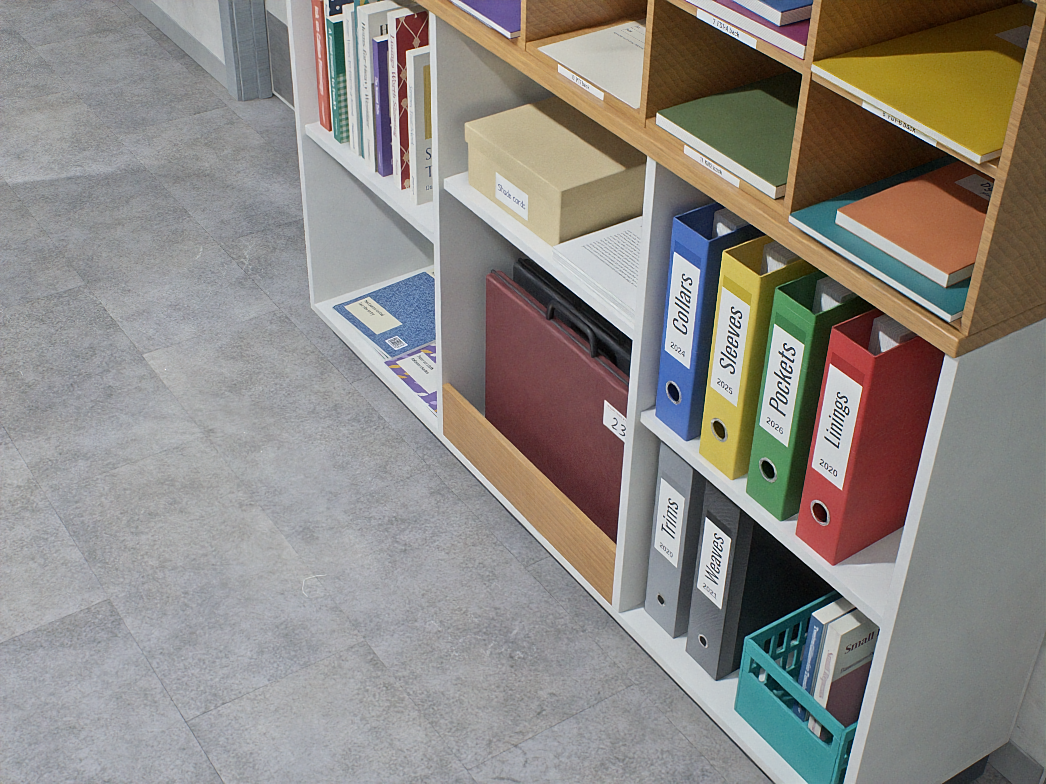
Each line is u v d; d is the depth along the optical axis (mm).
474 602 2413
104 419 2776
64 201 3416
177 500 2599
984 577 1780
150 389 2853
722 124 1755
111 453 2698
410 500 2610
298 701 2240
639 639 2246
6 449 2701
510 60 1995
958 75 1497
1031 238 1436
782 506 1853
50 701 2231
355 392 2857
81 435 2737
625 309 2009
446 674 2288
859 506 1767
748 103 1801
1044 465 1713
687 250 1843
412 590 2432
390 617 2383
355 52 2496
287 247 3274
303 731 2194
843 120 1598
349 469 2674
